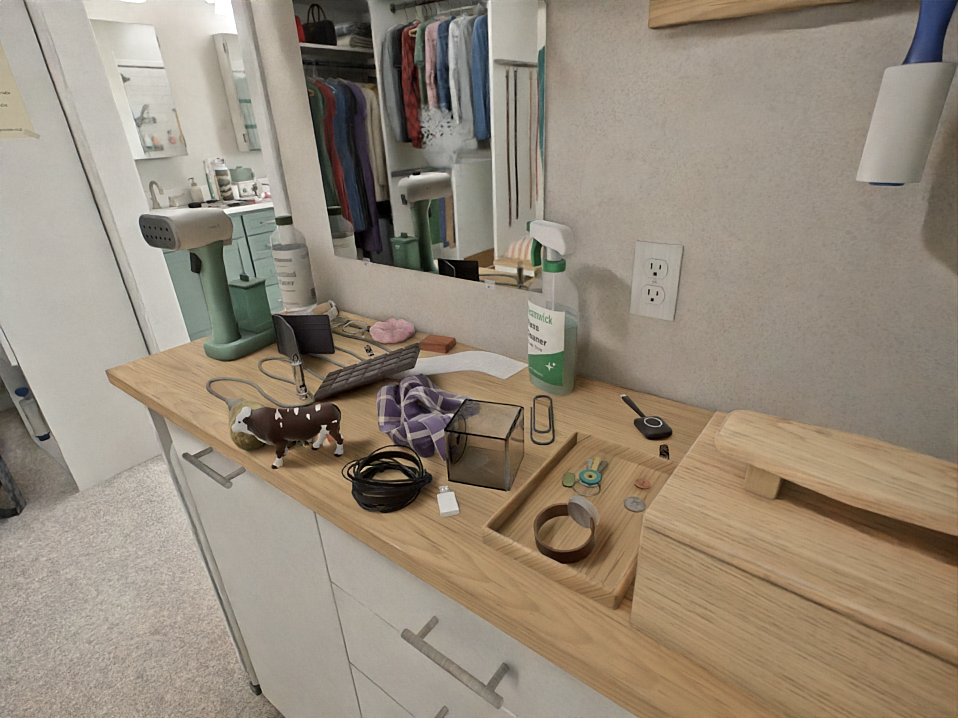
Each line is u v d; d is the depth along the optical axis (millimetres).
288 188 1201
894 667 311
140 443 2229
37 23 1642
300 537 735
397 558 545
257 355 1002
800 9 550
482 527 530
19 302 1798
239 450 709
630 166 716
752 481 403
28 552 1795
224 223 924
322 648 857
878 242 583
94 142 1801
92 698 1324
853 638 321
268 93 1119
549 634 441
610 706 448
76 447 2039
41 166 1763
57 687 1354
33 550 1802
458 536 548
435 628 590
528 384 854
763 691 379
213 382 902
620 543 526
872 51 529
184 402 840
